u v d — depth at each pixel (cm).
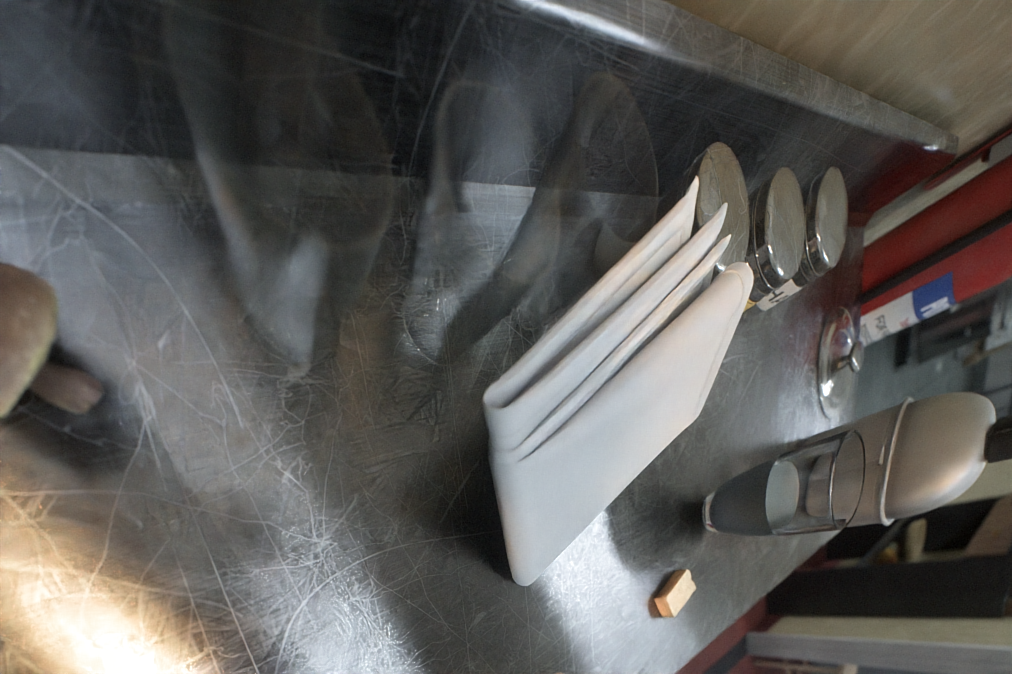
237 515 18.1
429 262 20.9
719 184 22.4
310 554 20.2
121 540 16.1
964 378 414.7
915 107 35.0
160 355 15.8
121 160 13.9
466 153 19.0
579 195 24.6
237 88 13.4
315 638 21.0
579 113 19.4
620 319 17.8
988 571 156.9
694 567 40.7
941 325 261.6
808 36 23.6
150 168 14.4
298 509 19.5
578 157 21.9
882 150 34.4
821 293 45.7
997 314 250.1
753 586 49.1
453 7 13.6
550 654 31.2
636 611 36.5
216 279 16.3
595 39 16.4
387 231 19.5
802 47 24.2
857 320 52.6
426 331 21.4
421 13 13.4
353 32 13.2
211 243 16.1
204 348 16.5
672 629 40.5
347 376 19.7
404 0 12.9
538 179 22.3
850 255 48.1
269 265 17.2
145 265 15.1
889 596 186.7
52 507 14.9
